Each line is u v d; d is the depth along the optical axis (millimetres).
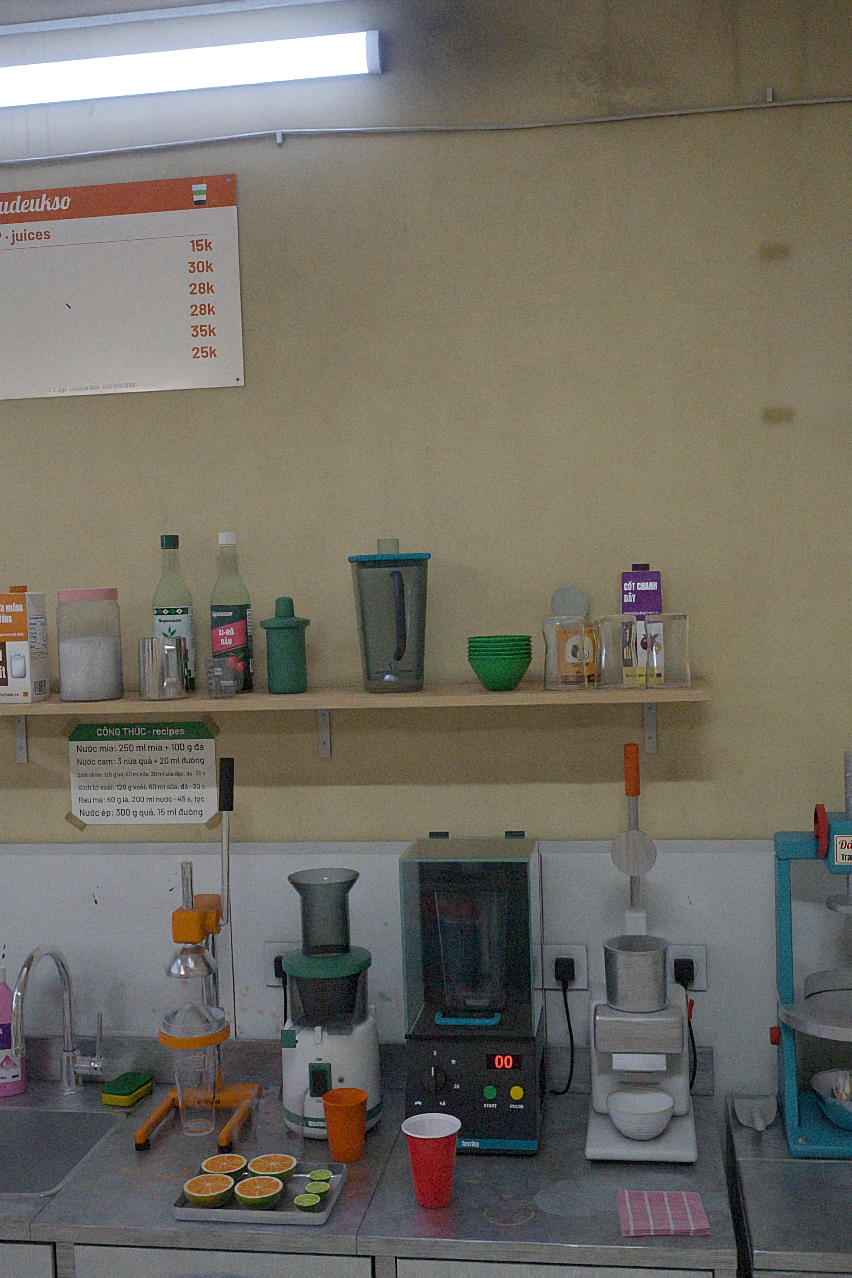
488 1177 2243
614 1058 2307
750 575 2512
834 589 2491
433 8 2538
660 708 2551
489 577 2584
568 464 2550
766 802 2532
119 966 2728
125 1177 2290
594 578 2555
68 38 2645
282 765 2666
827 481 2482
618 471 2537
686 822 2556
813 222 2459
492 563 2582
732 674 2527
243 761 2677
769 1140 2346
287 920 2670
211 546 2661
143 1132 2395
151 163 2635
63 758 2733
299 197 2596
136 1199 2207
